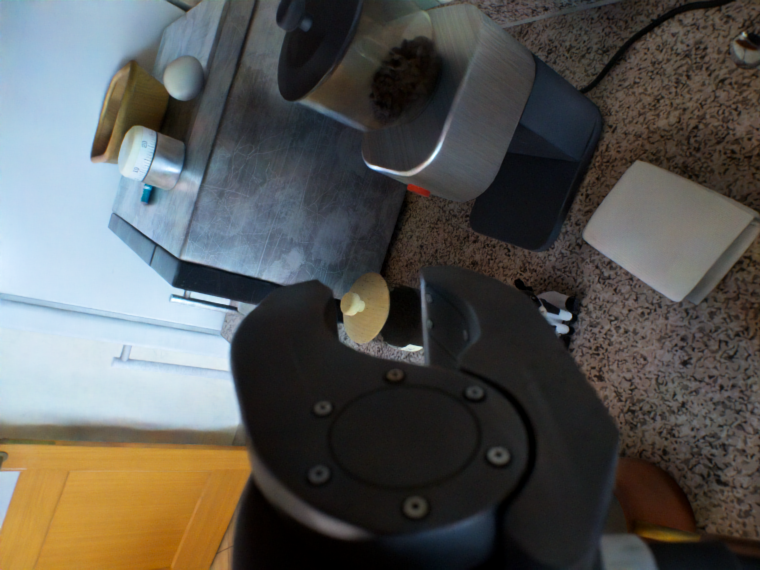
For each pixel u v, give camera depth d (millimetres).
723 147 415
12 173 890
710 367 388
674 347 410
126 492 2376
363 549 75
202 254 565
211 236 566
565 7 565
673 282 396
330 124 615
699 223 390
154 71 895
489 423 91
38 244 934
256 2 539
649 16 491
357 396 101
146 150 588
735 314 383
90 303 1002
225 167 557
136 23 942
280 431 94
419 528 73
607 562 93
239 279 596
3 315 929
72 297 983
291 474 84
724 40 433
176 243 569
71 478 2215
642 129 471
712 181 415
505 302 133
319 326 129
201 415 2662
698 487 377
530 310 127
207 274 574
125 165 588
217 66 596
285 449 89
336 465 85
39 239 933
